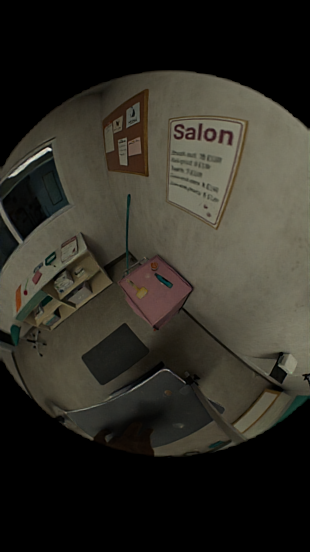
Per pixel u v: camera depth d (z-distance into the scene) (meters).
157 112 0.198
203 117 0.150
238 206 0.318
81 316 1.331
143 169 0.510
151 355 1.148
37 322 0.774
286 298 0.310
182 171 0.374
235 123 0.116
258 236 0.319
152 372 0.961
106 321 1.351
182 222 0.582
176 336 1.308
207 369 1.032
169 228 0.700
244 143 0.155
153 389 0.411
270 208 0.234
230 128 0.140
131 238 1.432
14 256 0.455
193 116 0.162
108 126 0.369
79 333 1.175
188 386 0.423
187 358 1.136
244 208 0.305
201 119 0.160
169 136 0.279
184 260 0.783
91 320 1.325
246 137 0.138
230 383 0.856
